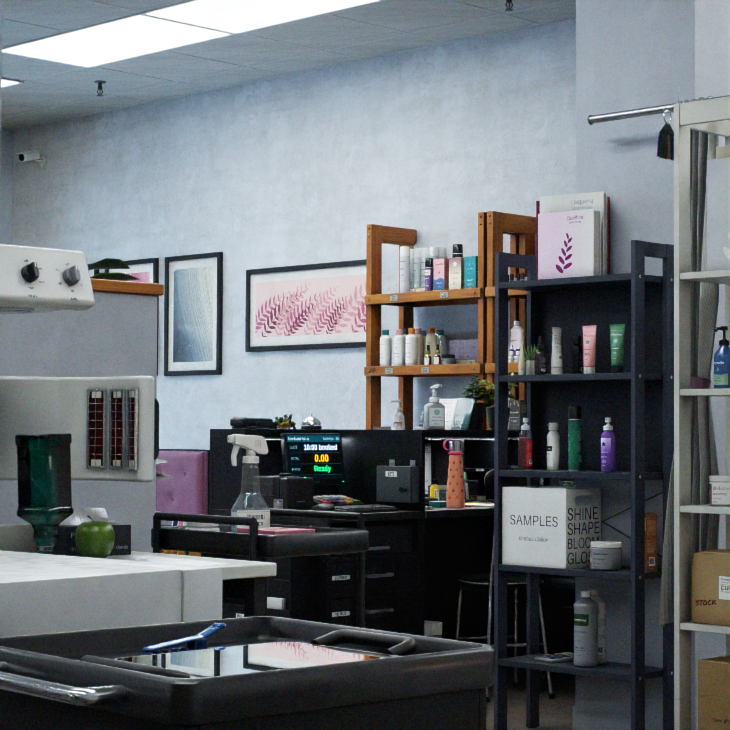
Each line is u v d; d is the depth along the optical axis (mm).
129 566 2298
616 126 6181
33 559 2410
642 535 5819
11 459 3608
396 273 9232
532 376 6113
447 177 9001
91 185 11093
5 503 3997
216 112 10273
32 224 11526
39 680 1592
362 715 1647
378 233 8912
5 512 3996
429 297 8564
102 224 11003
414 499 6807
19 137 11655
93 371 4177
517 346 8285
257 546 3490
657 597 6008
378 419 8886
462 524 7945
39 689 1581
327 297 9569
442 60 9046
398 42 9017
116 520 4216
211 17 8447
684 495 5541
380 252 8920
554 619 7859
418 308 9117
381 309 9301
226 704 1532
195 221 10378
